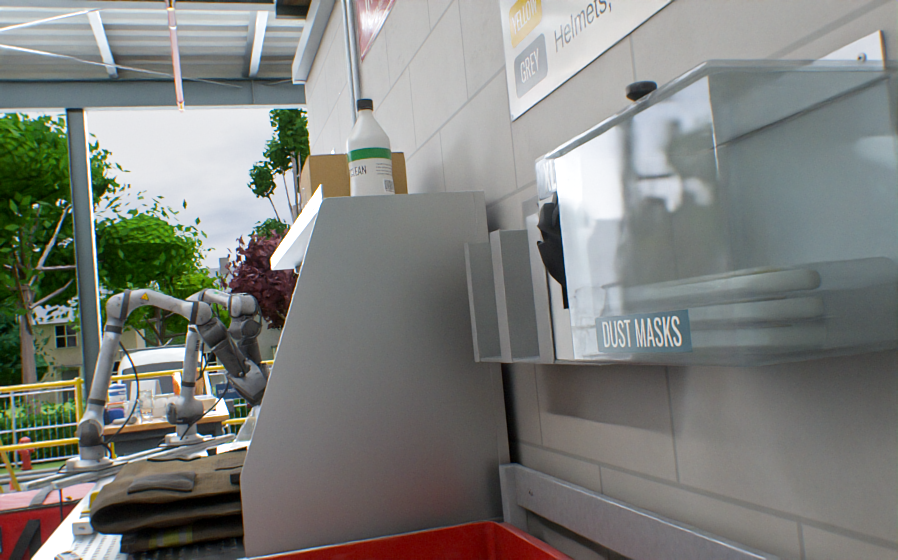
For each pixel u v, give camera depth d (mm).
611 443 1111
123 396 5697
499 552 1313
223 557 1308
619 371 1074
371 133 1645
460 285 1420
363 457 1351
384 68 2214
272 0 5676
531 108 1286
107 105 7603
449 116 1694
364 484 1348
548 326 1012
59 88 7500
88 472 2331
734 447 849
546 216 962
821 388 722
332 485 1333
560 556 1100
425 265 1406
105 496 1398
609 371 1101
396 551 1294
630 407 1053
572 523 1139
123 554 1395
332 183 1739
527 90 1289
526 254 1183
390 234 1393
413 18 1901
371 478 1352
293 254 2070
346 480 1340
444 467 1387
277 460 1313
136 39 7232
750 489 829
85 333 7397
